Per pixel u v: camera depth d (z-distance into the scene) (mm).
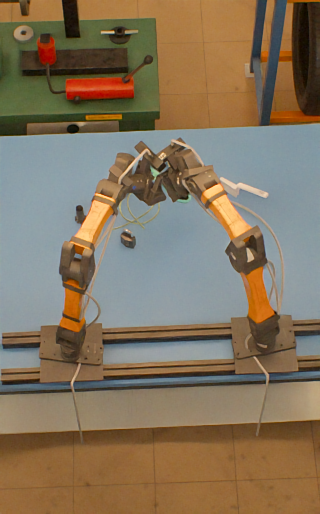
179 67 4971
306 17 4731
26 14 3905
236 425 4099
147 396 3905
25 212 3667
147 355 3401
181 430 4090
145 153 3202
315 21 4199
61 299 3500
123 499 3957
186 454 4042
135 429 4092
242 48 5027
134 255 3582
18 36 4310
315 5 4211
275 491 3971
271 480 3992
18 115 4140
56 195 3701
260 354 3346
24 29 4328
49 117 4157
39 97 4178
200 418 3862
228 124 4808
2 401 3896
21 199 3694
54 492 3970
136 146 3228
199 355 3400
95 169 3755
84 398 3902
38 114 4140
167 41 5049
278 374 3367
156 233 3625
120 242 3607
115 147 3802
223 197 3094
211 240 3611
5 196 3700
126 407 3884
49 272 3551
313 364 3340
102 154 3787
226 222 3069
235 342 3367
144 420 3859
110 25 4361
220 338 3419
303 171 3749
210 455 4040
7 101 4169
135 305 3489
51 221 3649
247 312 3476
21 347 3408
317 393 3910
